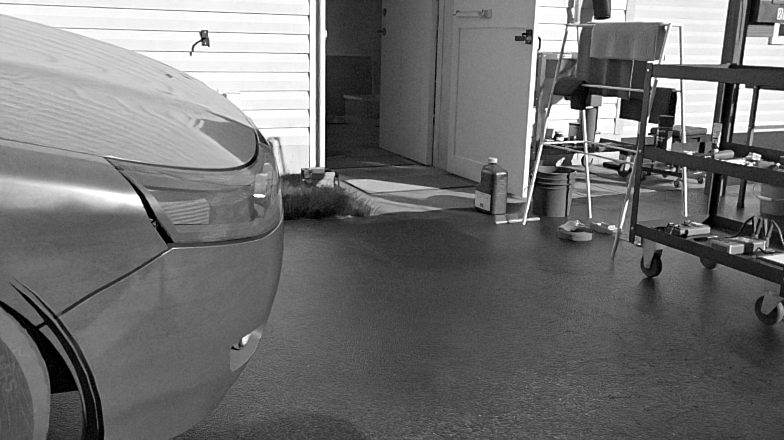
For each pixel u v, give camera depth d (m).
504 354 2.258
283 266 3.058
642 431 1.834
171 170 1.357
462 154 5.048
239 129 1.745
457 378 2.091
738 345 2.373
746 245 2.764
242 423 1.824
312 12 4.633
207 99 1.893
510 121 4.505
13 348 1.200
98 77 1.608
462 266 3.116
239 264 1.450
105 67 1.747
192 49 4.393
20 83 1.413
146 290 1.309
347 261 3.146
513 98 4.459
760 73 2.448
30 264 1.183
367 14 8.524
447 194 4.544
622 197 4.574
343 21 8.425
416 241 3.480
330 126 7.765
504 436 1.794
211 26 4.408
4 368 1.199
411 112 5.640
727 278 3.045
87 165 1.225
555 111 5.553
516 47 4.393
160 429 1.485
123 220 1.231
